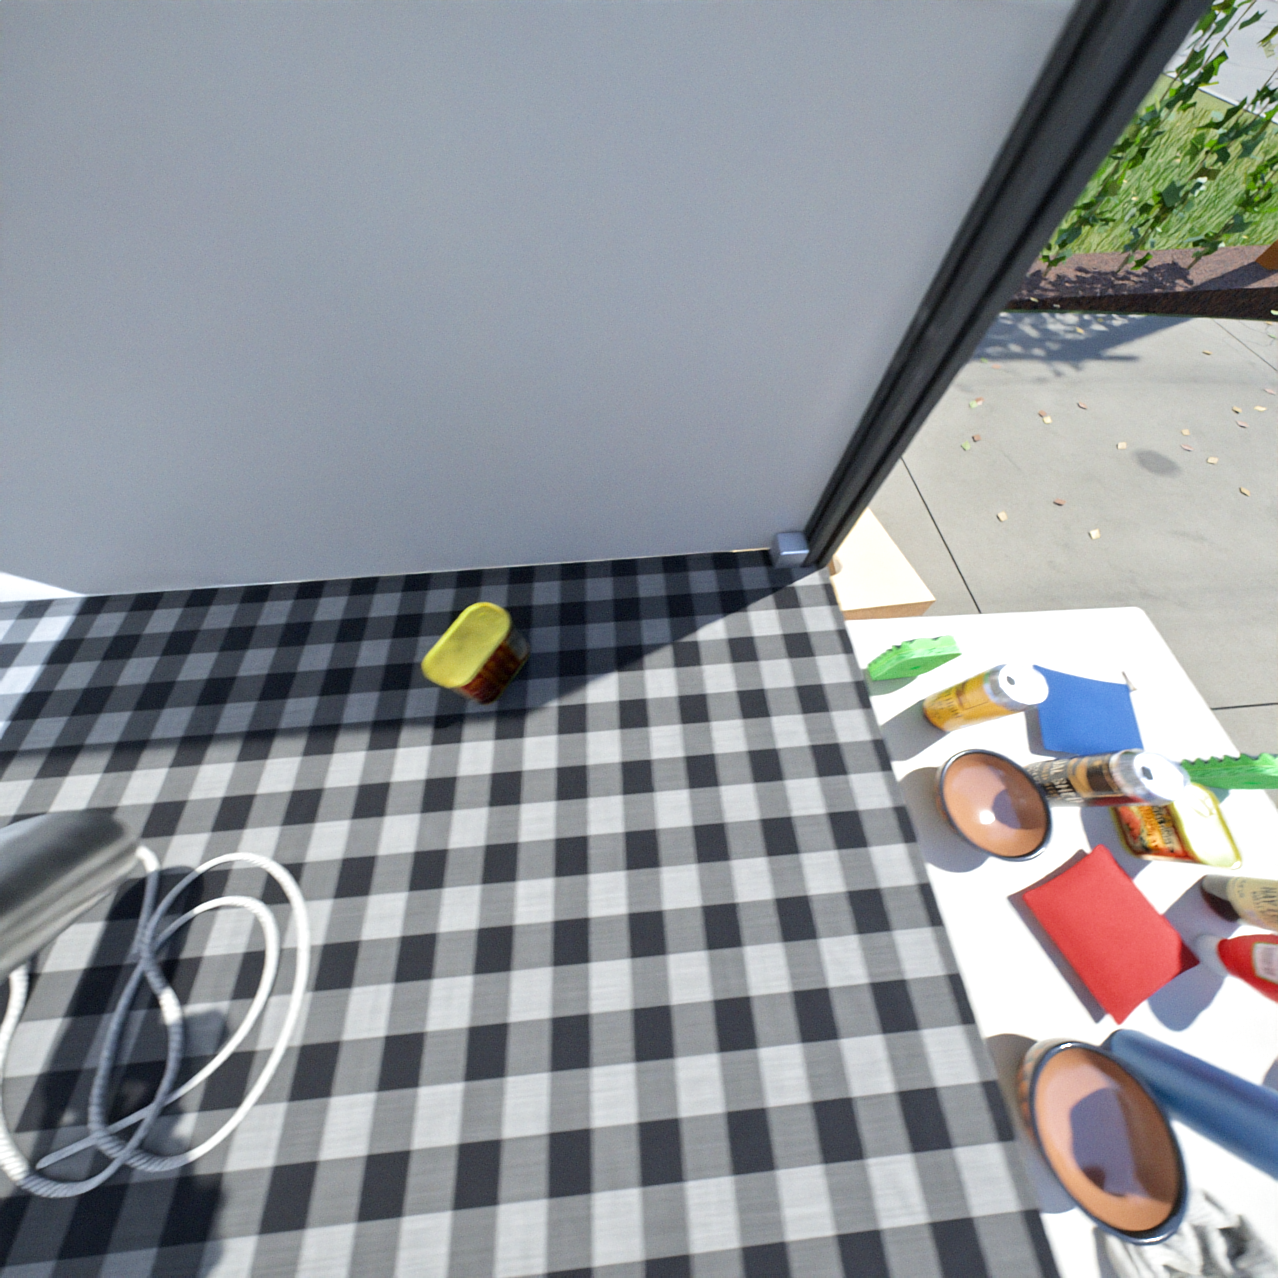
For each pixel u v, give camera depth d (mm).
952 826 502
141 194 214
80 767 433
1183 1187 367
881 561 1334
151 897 377
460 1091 323
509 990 350
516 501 439
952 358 297
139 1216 294
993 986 478
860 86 202
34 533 422
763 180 229
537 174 220
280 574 520
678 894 381
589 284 267
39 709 461
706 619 511
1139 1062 424
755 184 230
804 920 372
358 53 181
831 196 238
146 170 207
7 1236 290
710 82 197
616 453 392
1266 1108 342
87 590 517
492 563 537
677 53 188
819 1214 294
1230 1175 411
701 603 521
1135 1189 380
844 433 393
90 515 407
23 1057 332
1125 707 596
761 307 287
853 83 201
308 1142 310
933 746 601
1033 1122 385
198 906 378
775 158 222
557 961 359
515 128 204
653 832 404
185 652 492
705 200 235
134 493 387
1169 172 4102
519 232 240
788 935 367
